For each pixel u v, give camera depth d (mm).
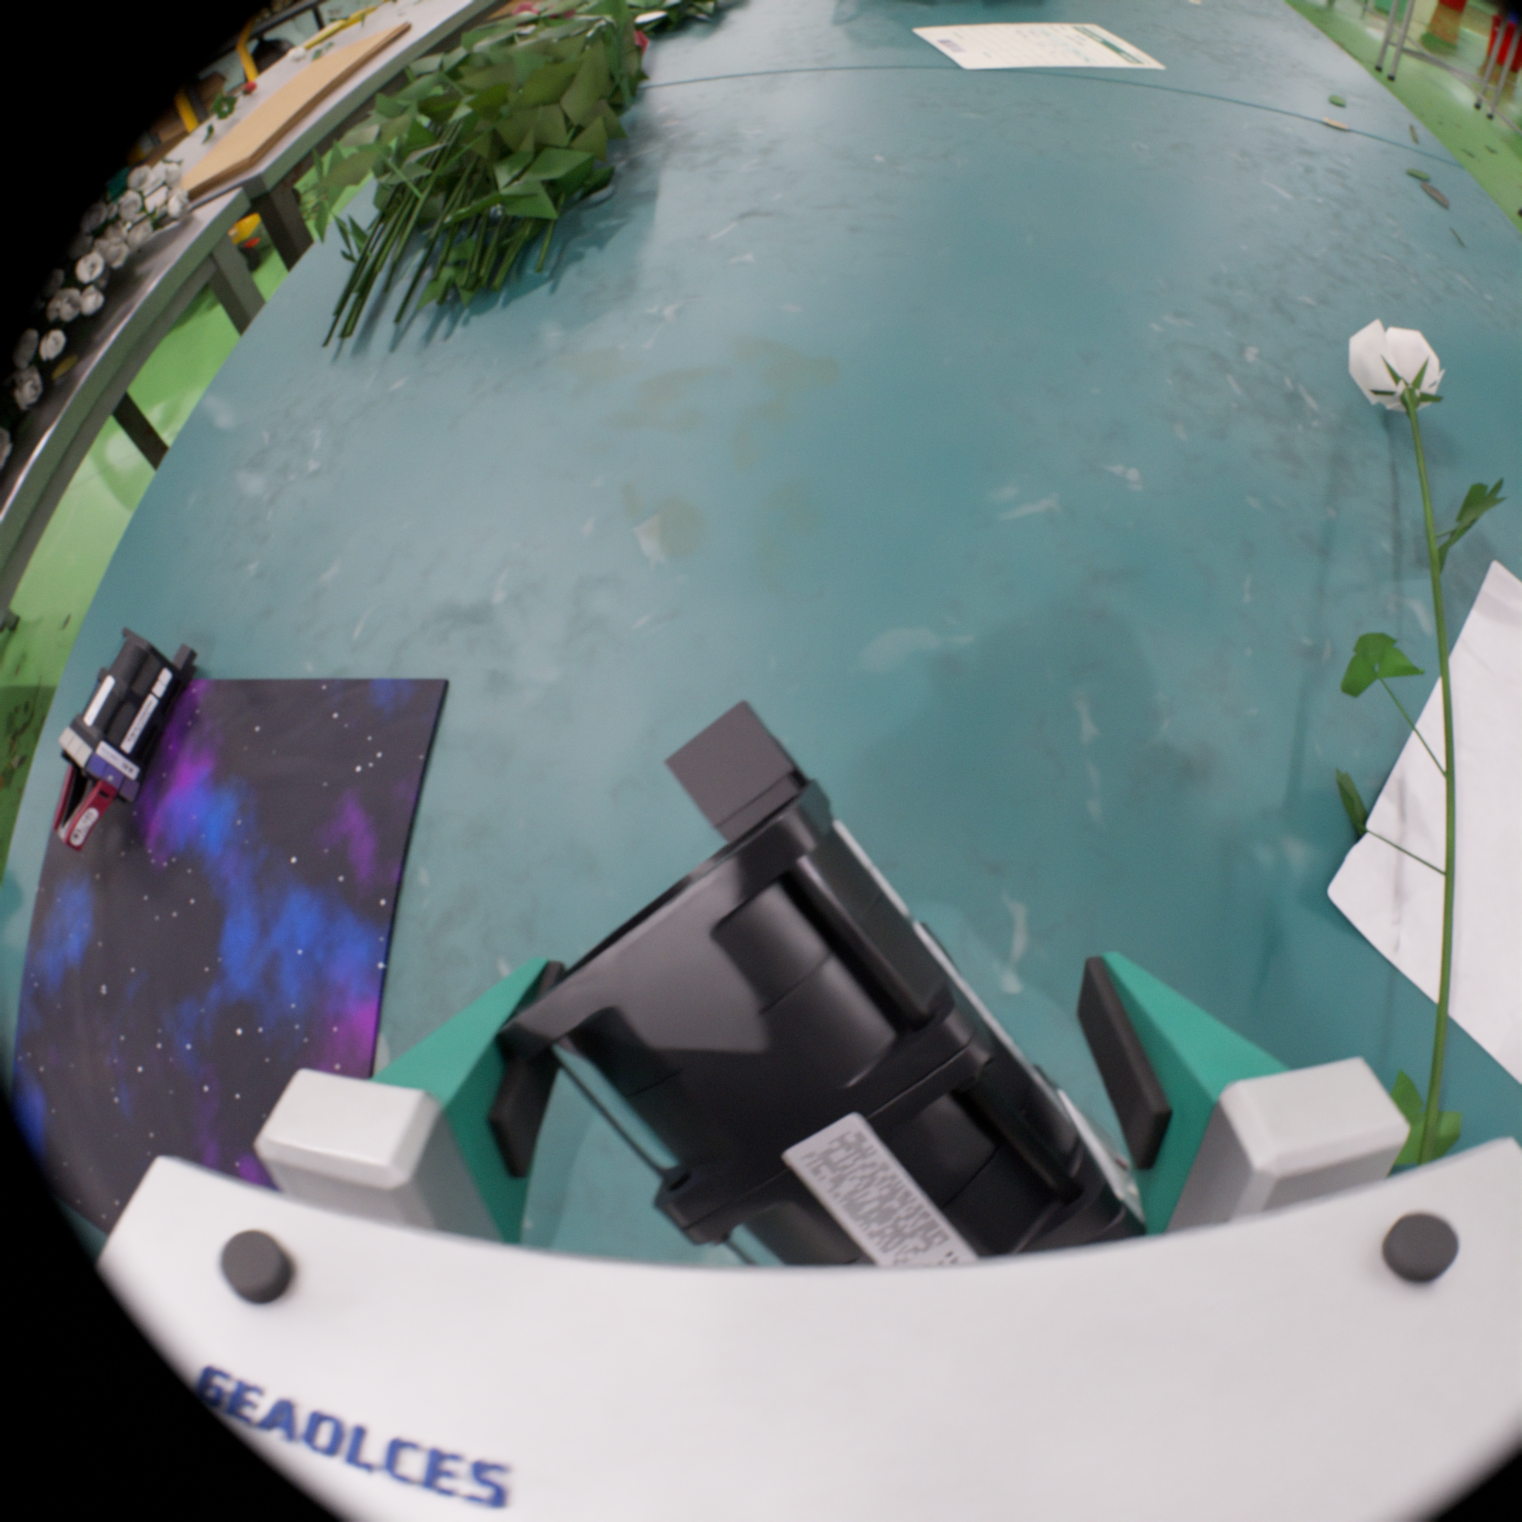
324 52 971
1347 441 372
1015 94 556
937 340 402
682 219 470
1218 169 501
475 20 1004
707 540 349
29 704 1275
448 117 471
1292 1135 59
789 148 511
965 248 440
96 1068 242
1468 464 368
